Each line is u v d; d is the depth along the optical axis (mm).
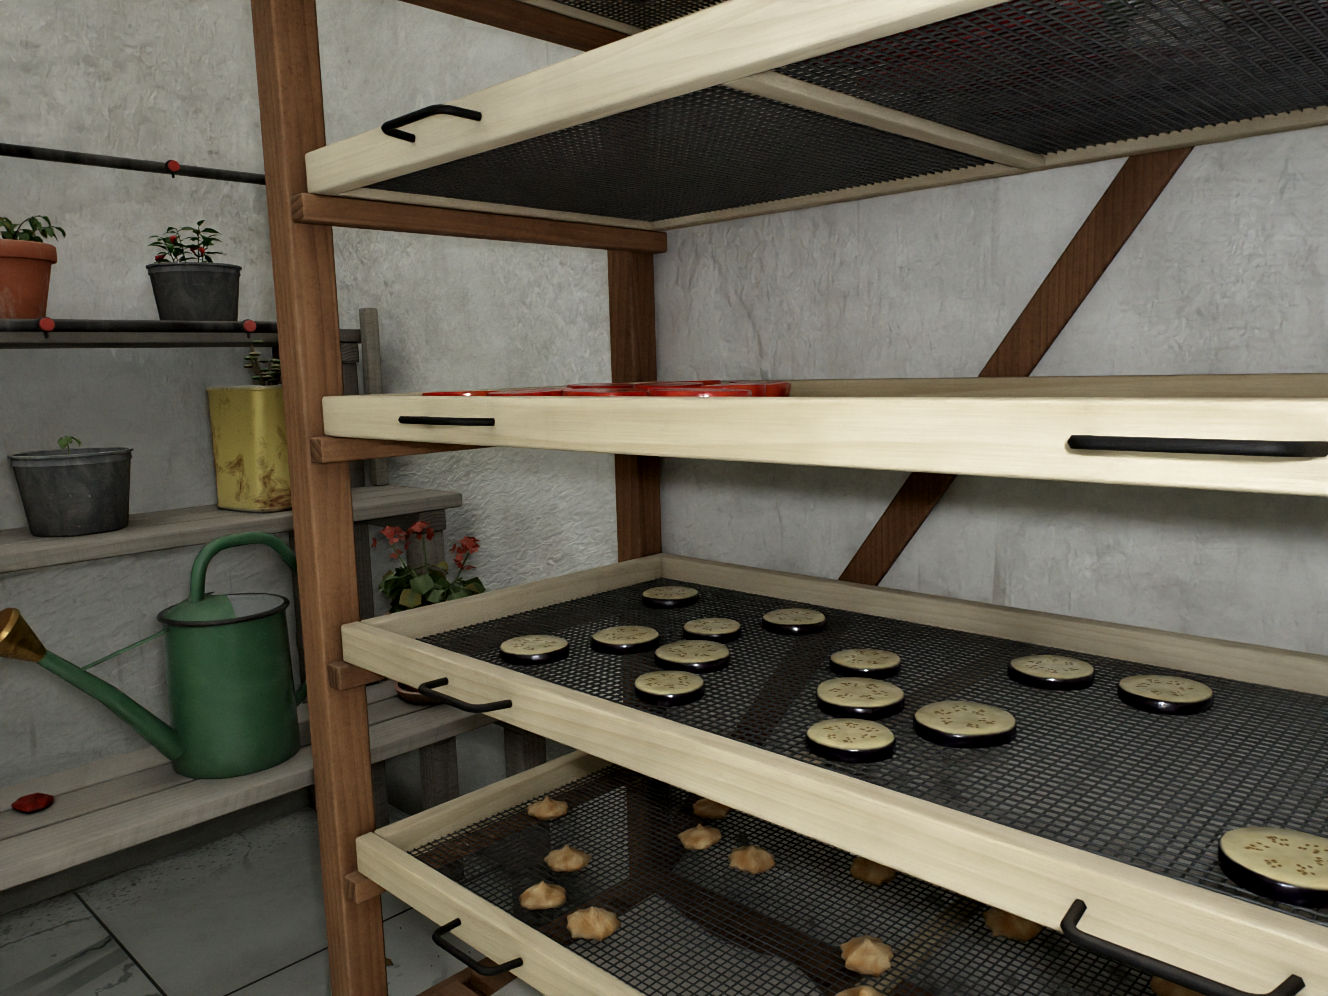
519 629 928
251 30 1563
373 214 845
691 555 1152
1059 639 817
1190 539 773
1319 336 698
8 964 1286
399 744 1119
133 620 1503
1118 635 783
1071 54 522
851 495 987
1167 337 766
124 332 1264
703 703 708
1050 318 813
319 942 1315
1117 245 770
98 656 1472
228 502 1285
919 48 503
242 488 1263
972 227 865
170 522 1194
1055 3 443
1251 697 690
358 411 799
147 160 1427
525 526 1366
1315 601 719
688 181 853
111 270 1444
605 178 823
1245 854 455
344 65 1547
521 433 653
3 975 1262
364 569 1543
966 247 872
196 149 1517
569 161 760
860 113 596
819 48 469
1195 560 772
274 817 1691
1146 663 771
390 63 1459
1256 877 438
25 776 1415
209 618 1007
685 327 1115
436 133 679
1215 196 732
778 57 481
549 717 669
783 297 1016
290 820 1679
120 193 1446
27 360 1376
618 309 1119
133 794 988
